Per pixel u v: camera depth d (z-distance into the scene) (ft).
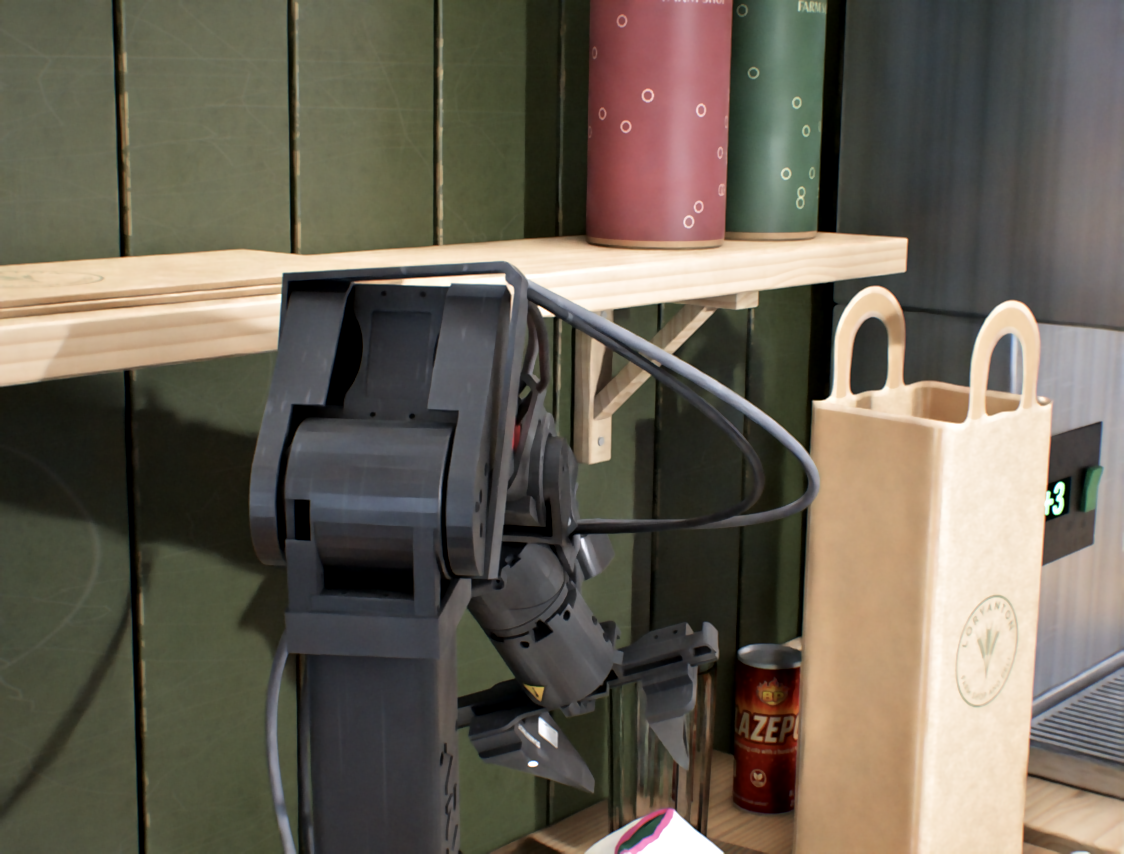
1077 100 4.294
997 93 4.426
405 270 2.232
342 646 2.161
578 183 4.085
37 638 3.112
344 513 2.117
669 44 3.625
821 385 5.033
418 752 2.216
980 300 4.533
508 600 3.104
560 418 4.149
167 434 3.272
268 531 2.146
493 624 3.149
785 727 4.333
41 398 3.053
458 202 3.786
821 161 4.874
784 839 4.240
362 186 3.565
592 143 3.758
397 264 3.298
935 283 4.609
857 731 3.837
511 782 4.191
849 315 3.877
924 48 4.539
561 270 3.234
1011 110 4.408
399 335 2.296
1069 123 4.315
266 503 2.135
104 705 3.244
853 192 4.731
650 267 3.409
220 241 3.306
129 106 3.111
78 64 3.020
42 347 2.388
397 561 2.141
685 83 3.647
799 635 5.125
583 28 4.025
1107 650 5.225
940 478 3.607
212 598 3.407
